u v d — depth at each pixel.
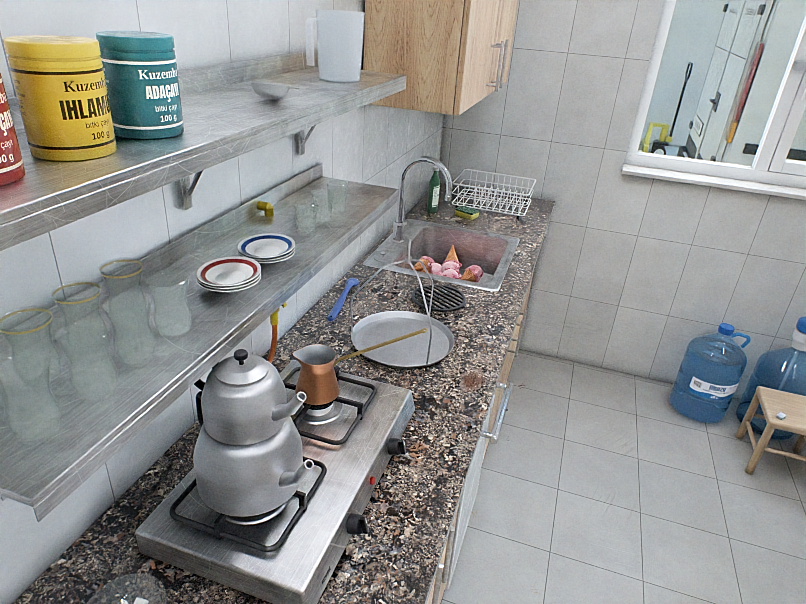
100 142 0.658
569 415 2.862
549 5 2.562
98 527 1.058
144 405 0.746
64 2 0.797
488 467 2.514
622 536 2.232
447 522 1.116
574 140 2.774
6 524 0.884
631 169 2.750
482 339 1.714
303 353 1.235
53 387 0.765
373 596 0.971
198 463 0.947
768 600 2.027
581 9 2.529
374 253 2.208
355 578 0.999
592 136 2.740
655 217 2.808
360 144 1.936
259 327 1.526
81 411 0.727
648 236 2.858
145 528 0.974
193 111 0.921
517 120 2.819
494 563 2.092
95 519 1.073
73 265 0.904
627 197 2.810
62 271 0.887
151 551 0.977
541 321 3.250
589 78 2.637
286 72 1.362
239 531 0.980
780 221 2.639
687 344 3.034
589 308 3.123
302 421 1.235
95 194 0.600
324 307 1.826
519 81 2.739
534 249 2.351
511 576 2.049
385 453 1.202
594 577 2.066
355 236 1.355
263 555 0.942
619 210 2.849
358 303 1.862
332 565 0.979
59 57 0.597
